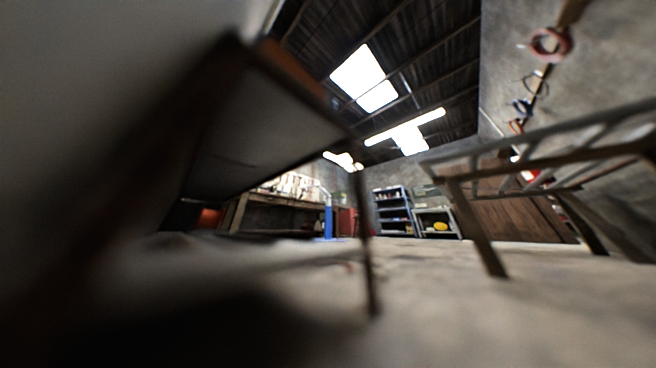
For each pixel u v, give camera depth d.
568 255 1.121
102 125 0.125
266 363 0.202
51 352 0.093
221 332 0.261
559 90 1.078
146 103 0.169
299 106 0.483
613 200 1.081
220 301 0.372
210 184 1.356
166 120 0.178
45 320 0.095
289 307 0.346
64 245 0.108
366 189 4.805
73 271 0.107
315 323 0.289
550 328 0.280
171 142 0.173
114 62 0.105
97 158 0.141
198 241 0.488
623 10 0.643
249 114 0.518
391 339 0.248
